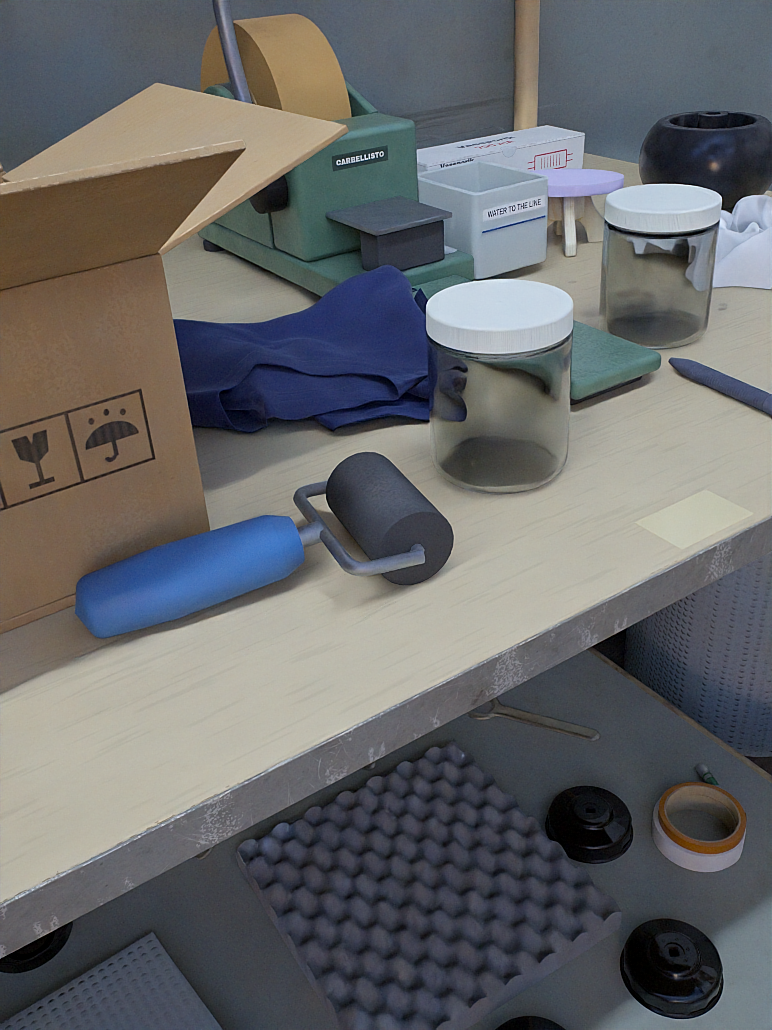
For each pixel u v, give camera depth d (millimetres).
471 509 501
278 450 568
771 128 894
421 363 625
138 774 359
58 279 386
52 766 365
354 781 1232
